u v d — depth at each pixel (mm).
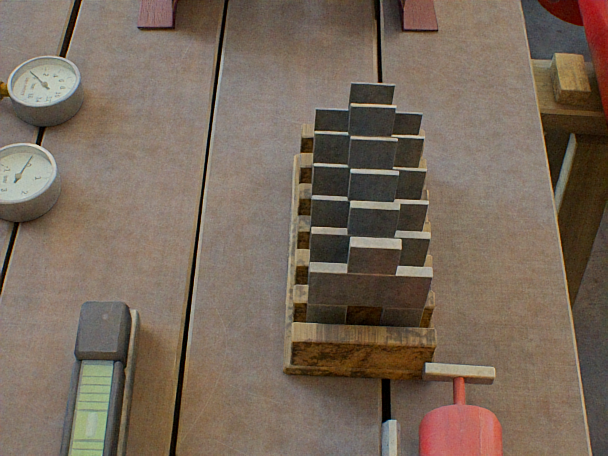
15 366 653
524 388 656
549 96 1025
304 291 636
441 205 751
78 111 802
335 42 861
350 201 580
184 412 637
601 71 965
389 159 626
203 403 641
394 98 821
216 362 661
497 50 863
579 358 1645
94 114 800
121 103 808
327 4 893
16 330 671
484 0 906
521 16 894
